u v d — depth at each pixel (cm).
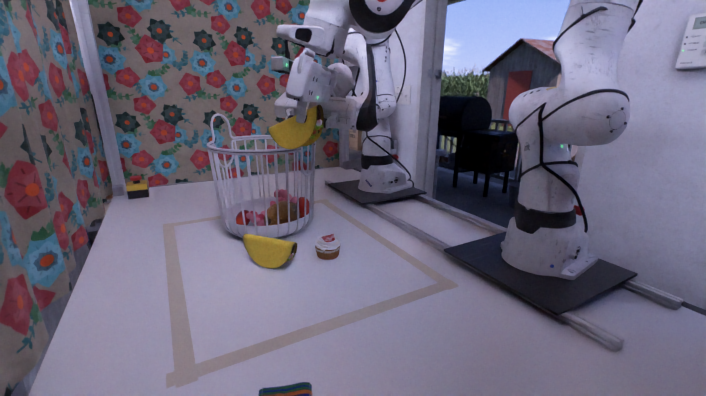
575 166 70.5
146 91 136.9
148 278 75.6
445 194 434.0
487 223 103.3
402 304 67.0
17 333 48.6
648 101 104.8
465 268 80.9
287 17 155.7
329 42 63.8
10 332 47.5
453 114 440.9
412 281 75.2
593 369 51.7
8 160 57.9
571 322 61.0
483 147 409.3
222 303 67.0
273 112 163.3
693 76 95.2
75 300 67.5
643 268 112.1
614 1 59.3
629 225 113.9
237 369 51.2
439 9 185.9
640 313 64.9
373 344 56.5
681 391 48.0
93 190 108.4
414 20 191.7
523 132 73.2
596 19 60.5
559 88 64.4
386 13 54.8
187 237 96.6
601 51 60.8
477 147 417.2
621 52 109.1
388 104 116.1
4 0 68.4
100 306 65.7
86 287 72.0
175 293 70.1
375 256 86.4
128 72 132.2
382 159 128.9
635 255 113.6
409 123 208.6
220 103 150.3
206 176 156.6
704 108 94.2
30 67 75.2
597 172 120.2
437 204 121.9
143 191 130.8
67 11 114.1
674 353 55.0
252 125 161.7
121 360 52.7
